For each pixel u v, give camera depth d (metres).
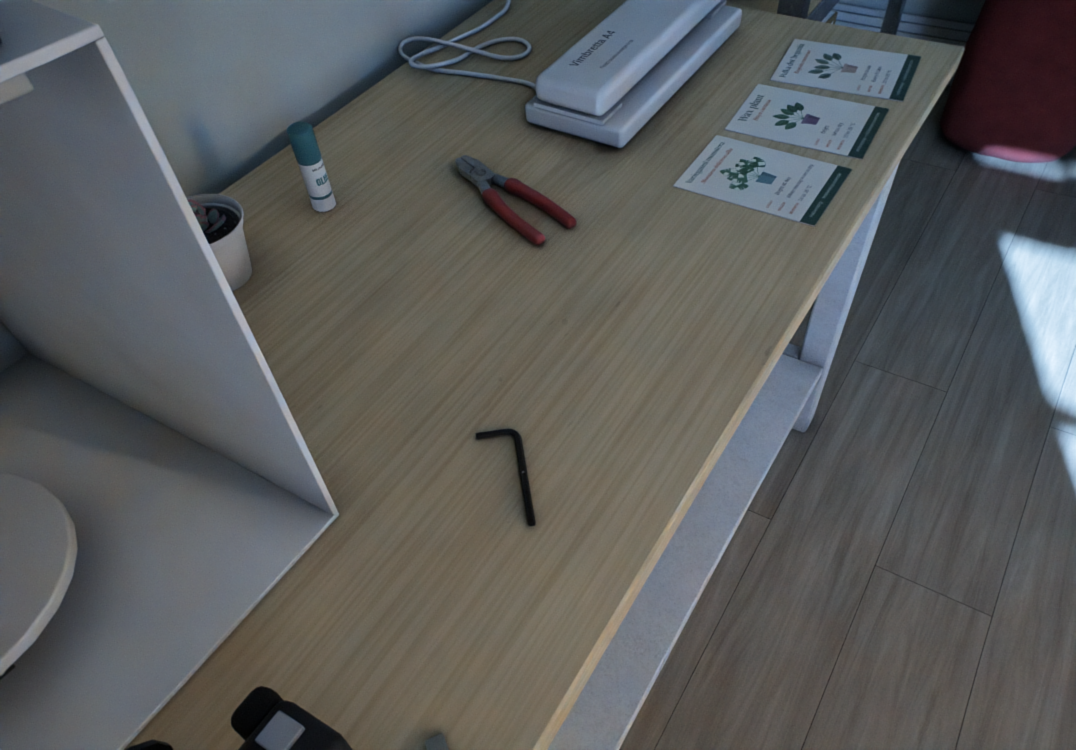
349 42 1.041
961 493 1.486
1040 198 2.030
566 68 0.928
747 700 1.260
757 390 0.713
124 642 0.561
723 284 0.777
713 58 1.061
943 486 1.497
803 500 1.490
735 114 0.972
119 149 0.388
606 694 1.078
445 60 1.092
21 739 0.525
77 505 0.637
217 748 0.517
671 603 1.157
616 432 0.665
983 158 2.151
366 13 1.048
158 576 0.593
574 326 0.750
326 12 0.992
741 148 0.923
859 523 1.454
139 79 0.824
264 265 0.828
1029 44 1.893
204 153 0.919
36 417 0.699
